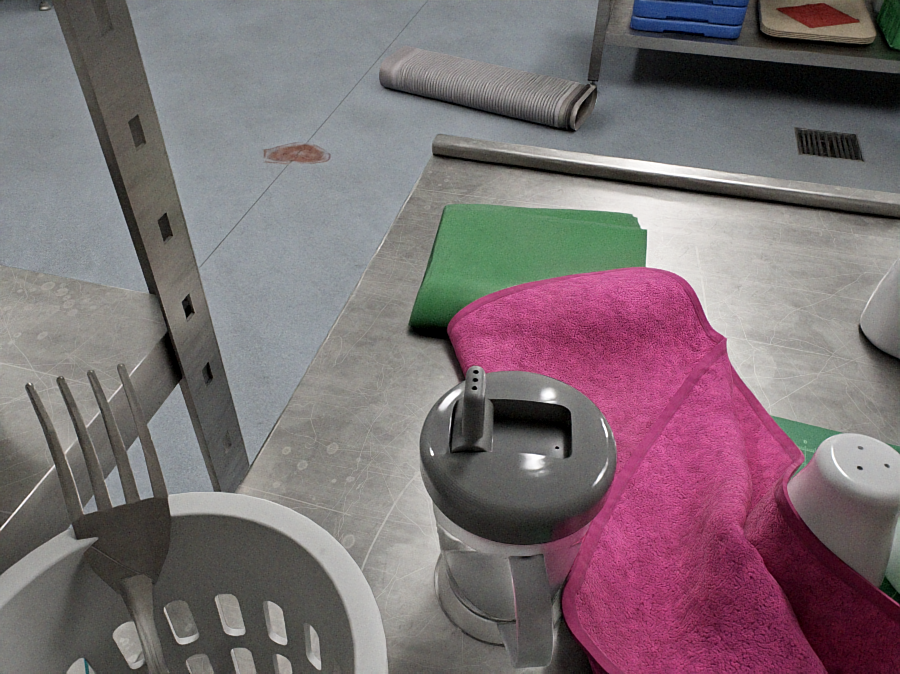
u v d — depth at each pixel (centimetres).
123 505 20.8
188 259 39.4
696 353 44.9
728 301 50.0
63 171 231.4
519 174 62.1
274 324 180.1
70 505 20.5
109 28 31.0
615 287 46.0
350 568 20.0
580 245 52.6
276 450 40.2
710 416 39.9
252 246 203.8
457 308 46.2
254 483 38.6
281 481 38.7
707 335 45.7
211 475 53.5
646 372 43.7
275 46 307.2
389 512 37.4
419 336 47.1
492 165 63.1
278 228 210.3
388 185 228.2
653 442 39.7
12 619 19.6
